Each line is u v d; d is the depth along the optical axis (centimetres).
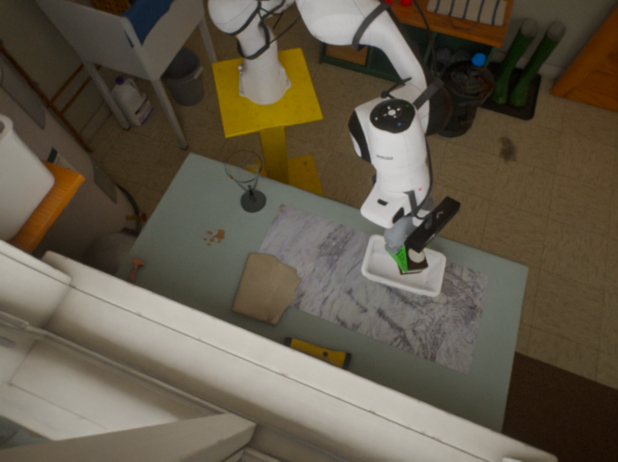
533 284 191.5
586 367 175.8
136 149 225.1
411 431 58.9
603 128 229.7
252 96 133.1
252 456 53.7
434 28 200.8
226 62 142.4
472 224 204.8
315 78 246.6
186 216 107.2
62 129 147.6
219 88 137.3
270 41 115.2
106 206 172.9
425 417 59.7
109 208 175.5
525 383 172.6
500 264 101.2
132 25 146.5
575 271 194.1
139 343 64.4
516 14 220.5
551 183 214.7
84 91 212.0
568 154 222.4
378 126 58.0
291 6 270.2
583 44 221.3
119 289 68.1
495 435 58.7
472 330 94.2
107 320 65.9
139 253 102.9
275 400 60.8
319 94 241.3
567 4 206.9
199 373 62.4
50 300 64.6
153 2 153.7
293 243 103.7
